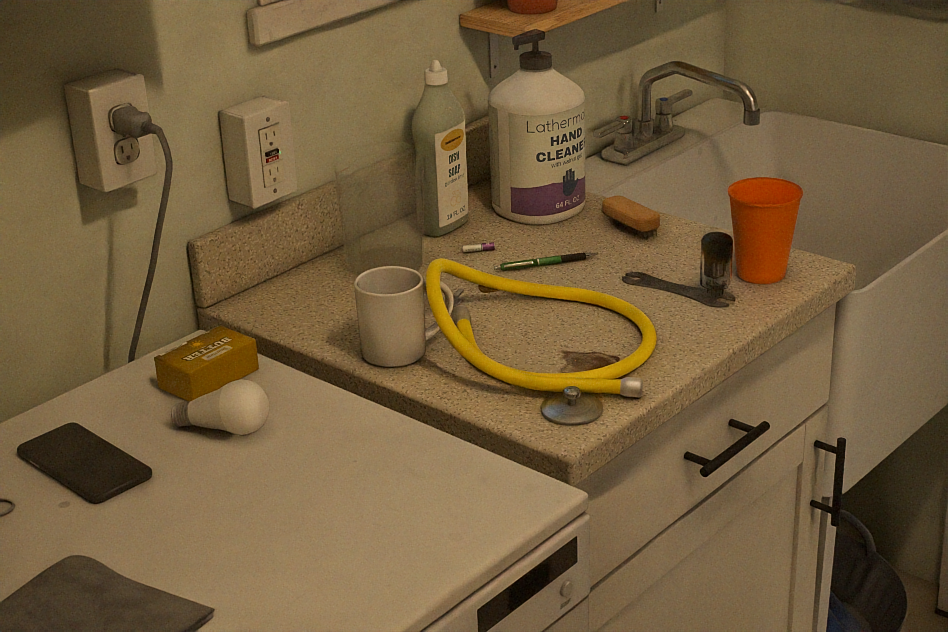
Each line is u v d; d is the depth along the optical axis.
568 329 1.847
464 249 2.054
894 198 2.568
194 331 1.958
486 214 2.175
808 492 2.117
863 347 2.077
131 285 1.860
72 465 1.575
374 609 1.357
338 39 2.011
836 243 2.668
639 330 1.837
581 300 1.904
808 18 2.608
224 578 1.406
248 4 1.880
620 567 1.777
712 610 2.007
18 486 1.561
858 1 2.535
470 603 1.402
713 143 2.566
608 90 2.505
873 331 2.086
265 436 1.630
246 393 1.603
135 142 1.742
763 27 2.672
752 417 1.926
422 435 1.619
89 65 1.729
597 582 1.753
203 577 1.409
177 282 1.914
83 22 1.708
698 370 1.745
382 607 1.359
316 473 1.560
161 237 1.875
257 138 1.882
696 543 1.903
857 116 2.613
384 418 1.654
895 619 2.657
